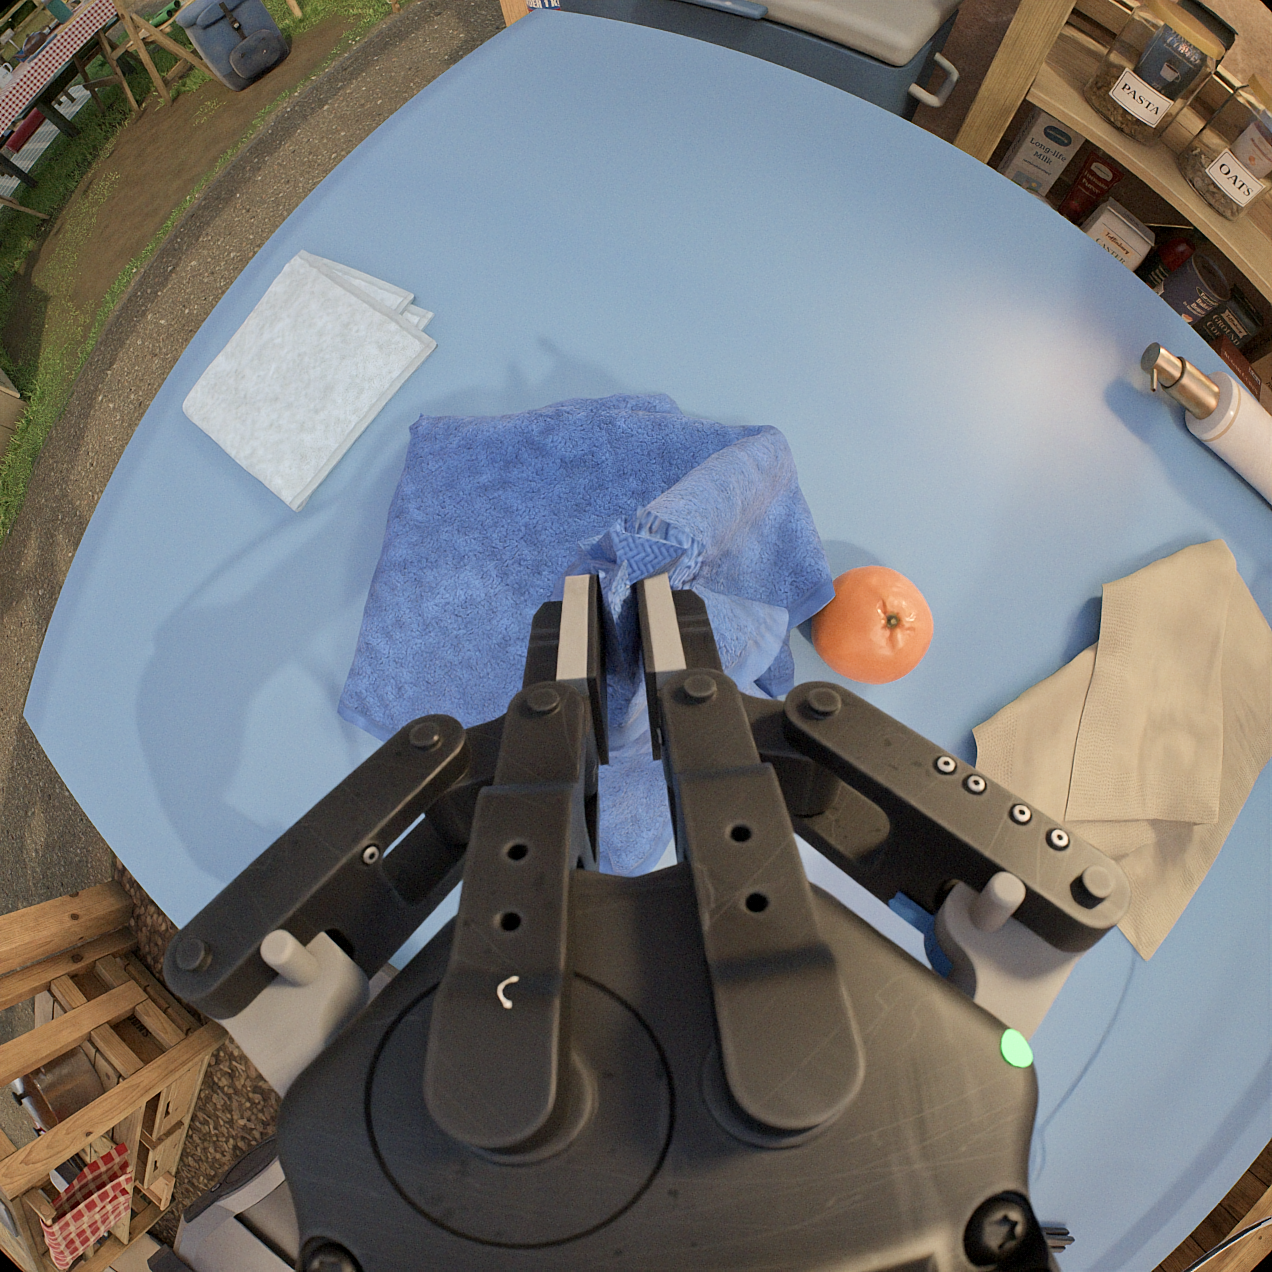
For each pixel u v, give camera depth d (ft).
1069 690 0.893
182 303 4.053
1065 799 0.912
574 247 1.054
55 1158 1.300
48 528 3.989
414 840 0.304
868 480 0.985
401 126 1.124
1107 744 0.902
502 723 0.311
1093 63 1.059
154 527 1.071
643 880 0.218
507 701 0.917
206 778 1.019
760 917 0.178
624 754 0.607
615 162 1.069
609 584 0.382
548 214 1.065
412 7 4.322
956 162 1.029
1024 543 0.960
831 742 0.261
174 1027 3.121
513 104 1.106
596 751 0.338
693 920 0.199
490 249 1.066
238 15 3.279
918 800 0.228
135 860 1.018
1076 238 0.998
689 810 0.218
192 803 1.017
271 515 1.049
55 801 3.765
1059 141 1.568
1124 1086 0.835
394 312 1.035
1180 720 0.887
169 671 1.041
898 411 0.991
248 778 1.012
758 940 0.171
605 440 0.892
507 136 1.095
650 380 1.021
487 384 1.039
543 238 1.060
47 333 4.270
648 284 1.037
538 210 1.068
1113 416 0.964
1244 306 1.513
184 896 1.004
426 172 1.100
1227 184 0.852
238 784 1.013
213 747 1.022
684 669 0.319
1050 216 1.006
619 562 0.405
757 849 0.201
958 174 1.026
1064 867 0.187
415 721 0.292
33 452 4.081
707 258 1.036
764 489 0.784
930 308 1.003
